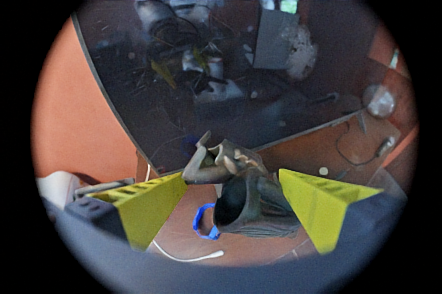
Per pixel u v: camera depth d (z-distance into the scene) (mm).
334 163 342
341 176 294
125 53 103
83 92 237
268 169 346
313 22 136
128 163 464
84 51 81
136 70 120
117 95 128
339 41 168
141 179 325
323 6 118
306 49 165
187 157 247
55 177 264
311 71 200
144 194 53
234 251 209
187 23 107
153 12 88
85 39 74
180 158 242
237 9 109
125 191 55
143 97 143
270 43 147
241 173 109
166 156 226
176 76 142
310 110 282
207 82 161
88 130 308
